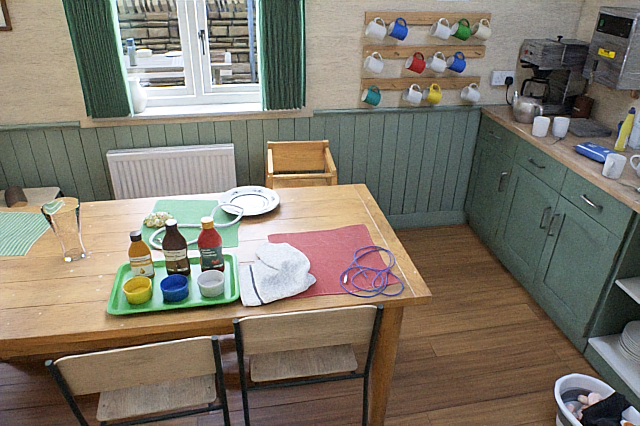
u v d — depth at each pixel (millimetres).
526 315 2531
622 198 1879
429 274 2854
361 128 2889
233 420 1927
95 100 2433
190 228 1837
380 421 1880
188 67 2672
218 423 1912
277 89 2581
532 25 2767
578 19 2800
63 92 2463
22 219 1871
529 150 2519
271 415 1954
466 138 3063
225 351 2269
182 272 1543
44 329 1324
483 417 1956
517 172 2647
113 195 2801
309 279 1514
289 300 1468
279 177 2438
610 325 2167
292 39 2482
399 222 3288
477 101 2952
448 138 3038
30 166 2617
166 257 1514
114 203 2009
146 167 2656
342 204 2038
